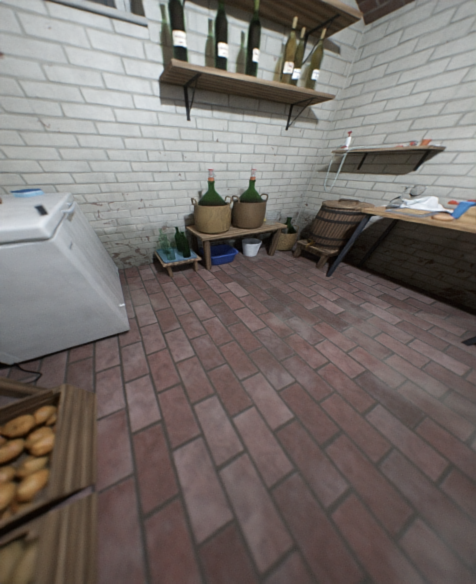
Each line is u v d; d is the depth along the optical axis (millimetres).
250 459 633
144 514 532
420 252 1432
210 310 1277
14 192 935
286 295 1432
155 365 925
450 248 1290
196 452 647
